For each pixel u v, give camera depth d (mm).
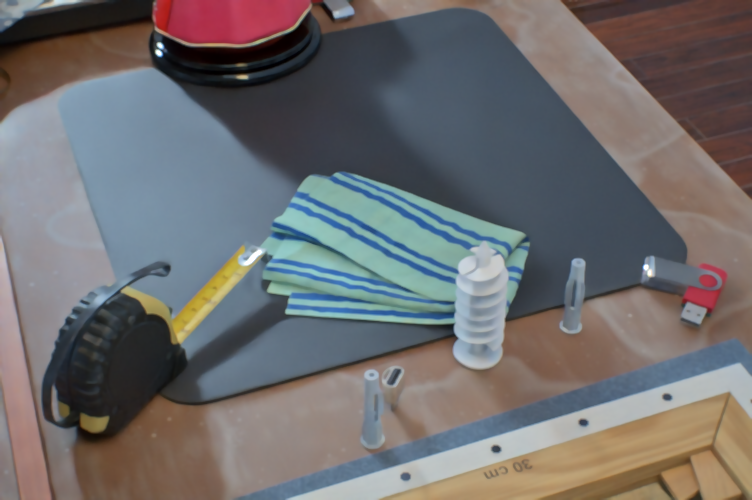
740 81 2345
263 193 872
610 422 688
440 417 724
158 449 707
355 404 731
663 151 910
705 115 2265
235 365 751
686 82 2344
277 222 832
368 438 703
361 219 831
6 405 705
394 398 716
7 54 1010
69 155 910
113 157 903
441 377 747
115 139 919
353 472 689
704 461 675
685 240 837
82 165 896
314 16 1051
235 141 917
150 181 882
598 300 795
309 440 711
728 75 2360
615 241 832
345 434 715
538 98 955
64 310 791
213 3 943
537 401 727
